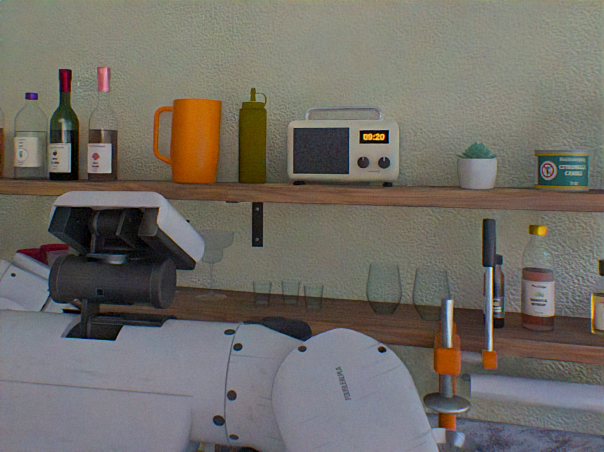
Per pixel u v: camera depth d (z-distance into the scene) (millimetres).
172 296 565
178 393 491
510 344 1177
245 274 1587
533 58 1382
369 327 1259
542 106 1376
